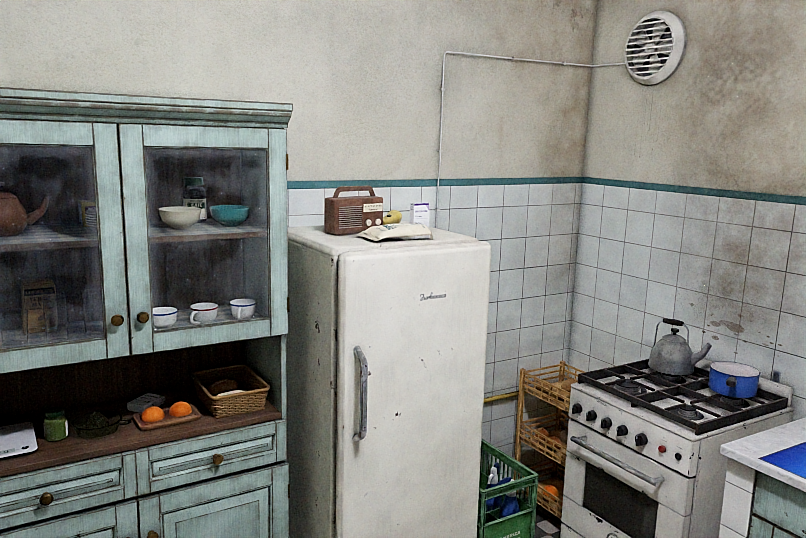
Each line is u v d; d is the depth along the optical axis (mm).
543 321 3421
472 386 2415
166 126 1932
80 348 1923
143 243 1958
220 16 2354
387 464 2283
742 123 2670
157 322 2161
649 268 3083
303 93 2558
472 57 2919
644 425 2451
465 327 2349
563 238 3387
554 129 3234
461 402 2402
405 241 2267
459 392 2389
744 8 2631
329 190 2677
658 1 2947
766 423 2500
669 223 2975
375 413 2219
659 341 2820
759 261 2648
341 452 2190
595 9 3227
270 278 2179
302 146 2594
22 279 2171
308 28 2522
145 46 2250
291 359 2480
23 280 2114
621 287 3227
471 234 3083
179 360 2478
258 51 2443
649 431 2434
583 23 3205
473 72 2936
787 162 2537
